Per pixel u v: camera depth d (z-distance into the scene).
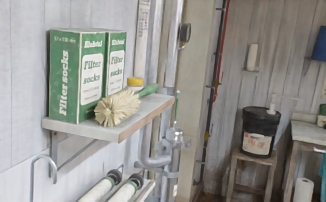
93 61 0.812
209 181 3.576
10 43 0.684
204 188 3.607
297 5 3.029
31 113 0.778
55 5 0.800
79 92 0.778
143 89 1.037
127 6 1.170
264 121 2.896
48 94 0.826
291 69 3.137
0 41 0.660
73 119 0.794
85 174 1.077
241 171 3.457
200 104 2.796
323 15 2.986
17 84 0.721
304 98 3.152
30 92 0.764
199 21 2.674
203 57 2.717
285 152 3.291
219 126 3.433
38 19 0.752
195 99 2.801
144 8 1.308
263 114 2.936
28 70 0.746
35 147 0.813
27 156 0.791
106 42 0.870
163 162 1.377
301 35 3.062
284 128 3.252
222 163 3.496
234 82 3.308
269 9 3.099
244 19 3.175
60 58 0.775
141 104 1.021
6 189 0.746
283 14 3.073
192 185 3.025
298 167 3.283
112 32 0.876
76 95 0.780
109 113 0.780
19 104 0.737
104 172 1.211
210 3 2.626
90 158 1.091
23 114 0.754
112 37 0.880
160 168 1.457
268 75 3.204
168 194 1.446
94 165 1.126
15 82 0.715
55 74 0.788
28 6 0.718
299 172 3.289
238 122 3.368
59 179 0.938
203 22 2.667
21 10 0.701
